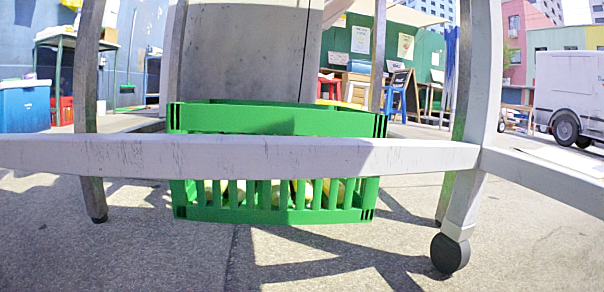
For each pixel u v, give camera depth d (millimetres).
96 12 262
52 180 423
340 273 320
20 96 709
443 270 305
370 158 211
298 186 437
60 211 315
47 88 970
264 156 183
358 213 470
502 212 511
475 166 264
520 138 3082
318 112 414
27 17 760
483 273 293
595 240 279
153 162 158
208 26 797
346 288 289
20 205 262
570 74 2591
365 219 476
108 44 1643
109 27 1639
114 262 253
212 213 421
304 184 438
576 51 2350
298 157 191
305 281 300
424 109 4869
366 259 355
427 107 5075
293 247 379
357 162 208
